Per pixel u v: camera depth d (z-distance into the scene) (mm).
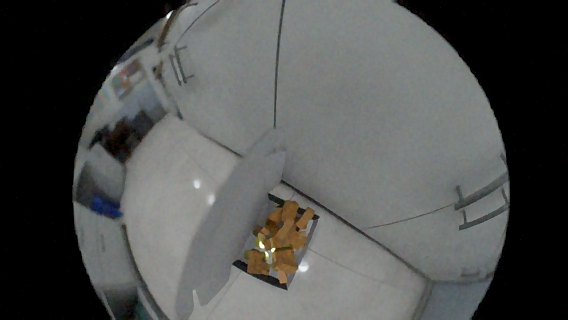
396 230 243
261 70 108
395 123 84
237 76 127
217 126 354
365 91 78
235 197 177
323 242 459
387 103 71
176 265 294
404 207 169
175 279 255
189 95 222
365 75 59
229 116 264
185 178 487
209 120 341
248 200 252
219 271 213
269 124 228
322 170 267
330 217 507
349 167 207
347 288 372
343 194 292
